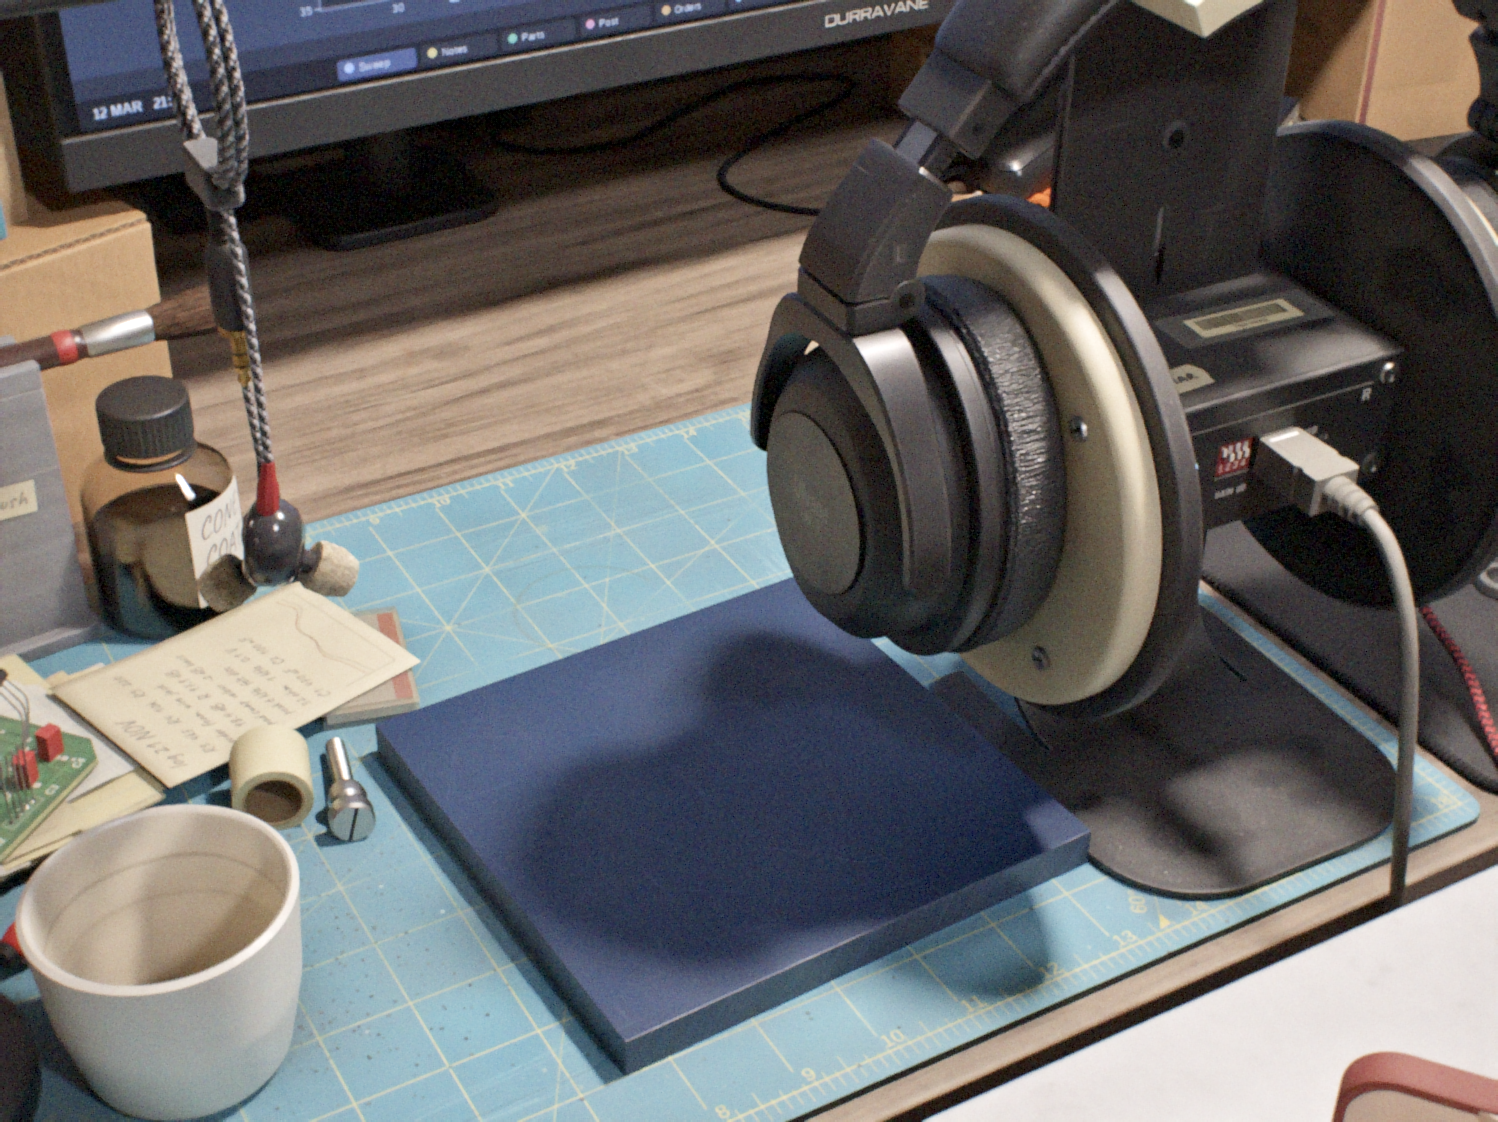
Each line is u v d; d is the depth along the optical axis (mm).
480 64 766
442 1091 542
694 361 870
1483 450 575
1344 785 641
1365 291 599
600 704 655
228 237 456
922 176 499
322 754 653
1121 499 519
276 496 489
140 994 495
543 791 621
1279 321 602
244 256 465
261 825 542
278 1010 525
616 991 555
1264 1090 406
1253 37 580
